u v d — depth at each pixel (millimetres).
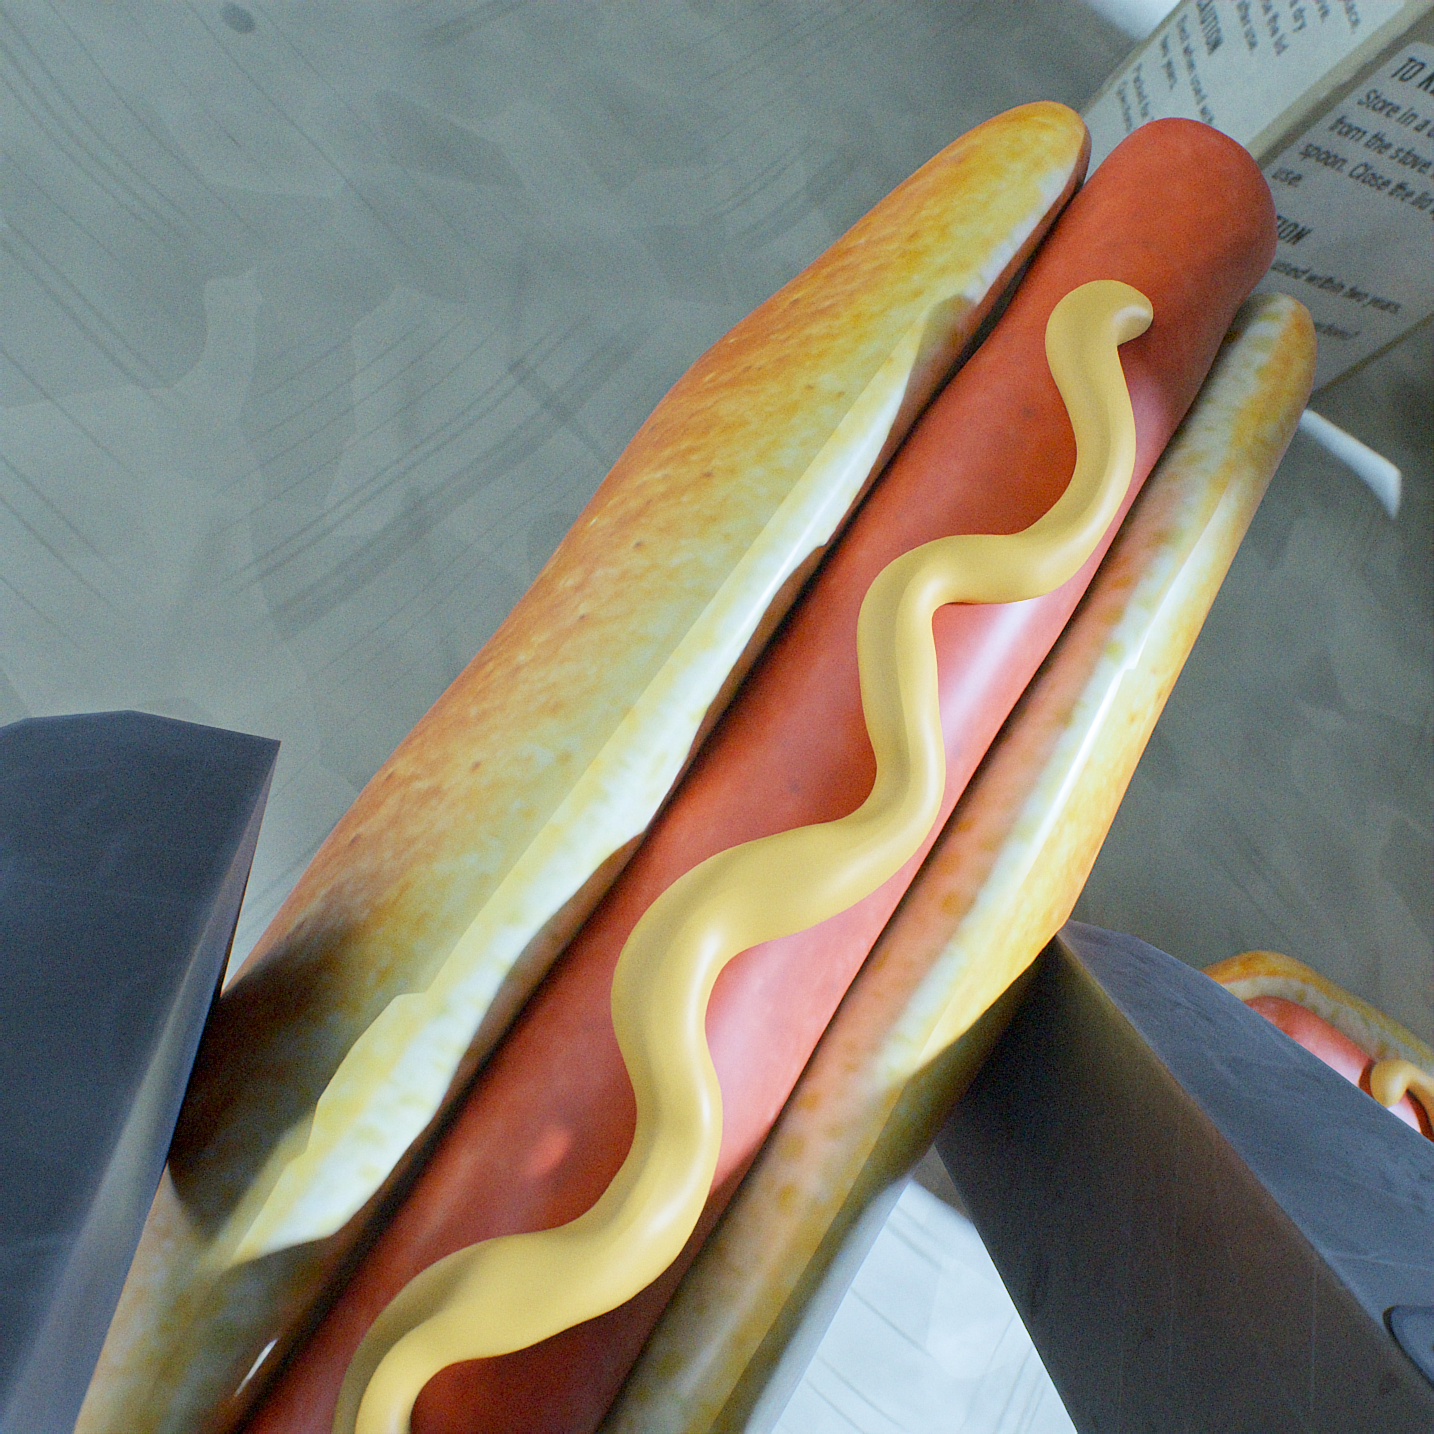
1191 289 105
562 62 255
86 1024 54
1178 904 254
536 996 87
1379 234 266
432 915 83
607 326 235
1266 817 276
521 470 215
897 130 301
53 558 173
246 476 191
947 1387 193
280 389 198
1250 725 285
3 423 176
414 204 224
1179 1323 79
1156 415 105
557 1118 79
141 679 173
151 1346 73
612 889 91
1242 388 113
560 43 256
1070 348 98
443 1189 79
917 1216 201
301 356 202
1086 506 94
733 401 104
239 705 178
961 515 97
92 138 198
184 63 211
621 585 95
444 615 198
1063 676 102
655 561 95
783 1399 88
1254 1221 76
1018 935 96
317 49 226
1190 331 106
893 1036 91
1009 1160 102
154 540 180
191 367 193
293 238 209
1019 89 333
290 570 189
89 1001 56
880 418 99
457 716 96
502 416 217
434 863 86
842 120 292
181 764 79
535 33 254
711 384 108
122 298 191
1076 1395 87
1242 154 112
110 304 190
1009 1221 99
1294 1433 69
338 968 84
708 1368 81
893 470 102
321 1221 77
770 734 92
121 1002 56
